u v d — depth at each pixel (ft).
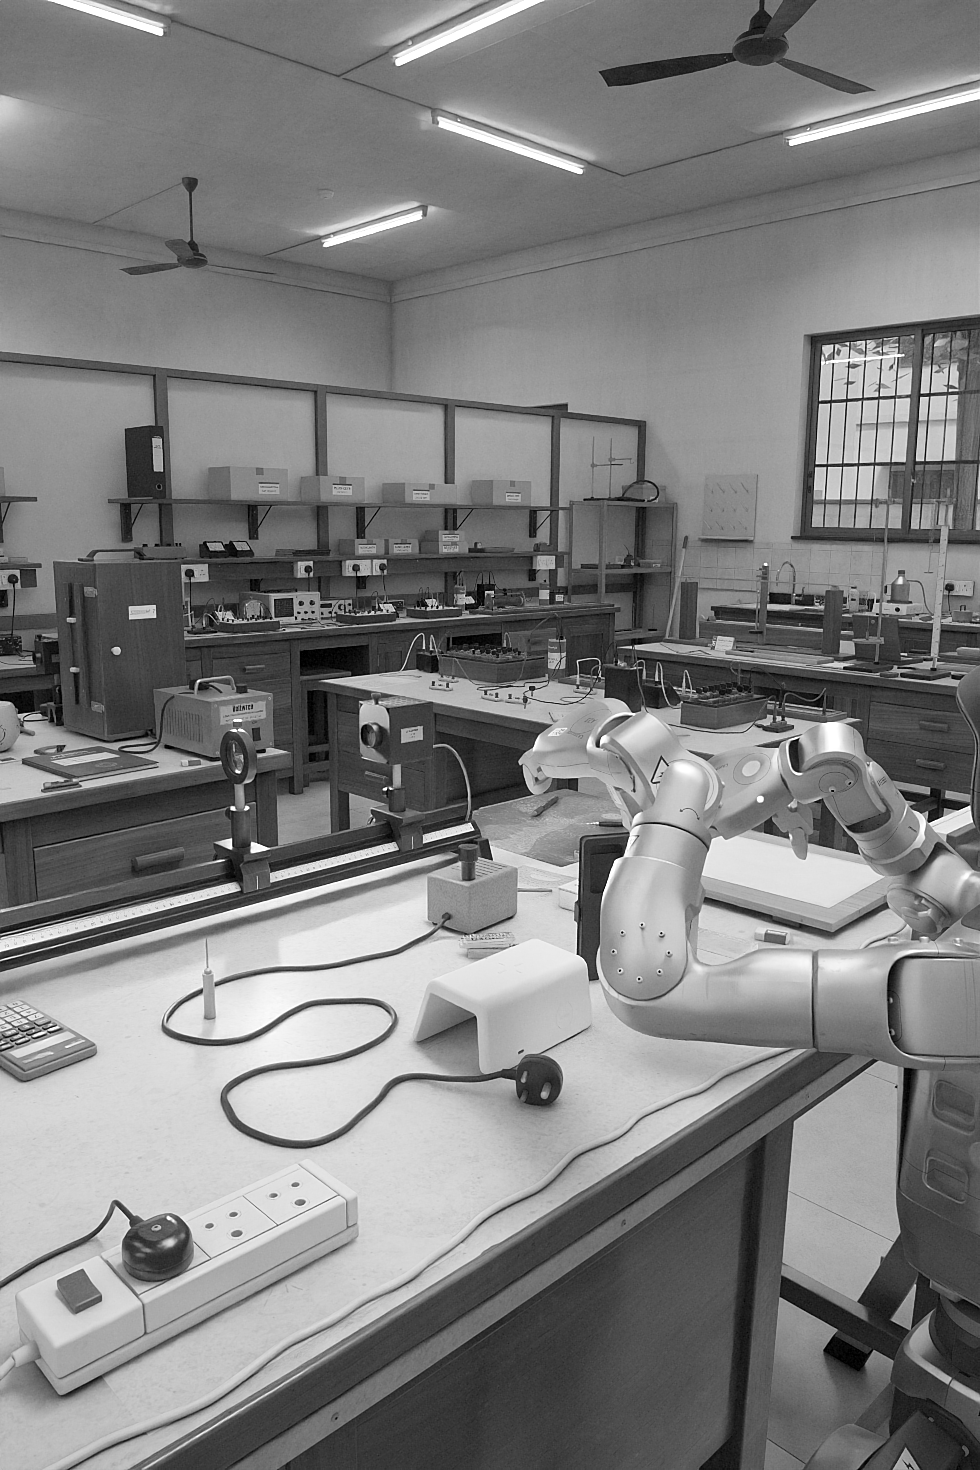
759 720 10.985
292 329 30.714
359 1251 2.540
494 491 22.549
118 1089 3.255
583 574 26.078
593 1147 2.966
